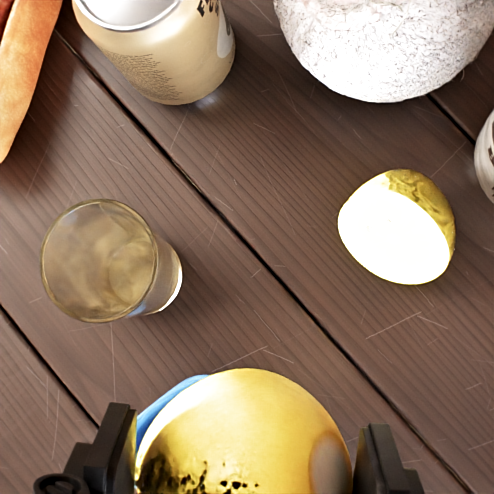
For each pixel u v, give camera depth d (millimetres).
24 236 494
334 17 392
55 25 508
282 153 479
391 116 473
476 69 470
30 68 476
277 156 480
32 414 481
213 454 205
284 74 485
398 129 472
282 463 201
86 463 185
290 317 468
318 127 478
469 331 454
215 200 481
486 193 446
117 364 478
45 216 494
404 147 470
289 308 468
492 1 394
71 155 496
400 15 379
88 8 378
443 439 449
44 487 181
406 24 381
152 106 493
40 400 482
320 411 226
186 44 397
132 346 478
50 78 504
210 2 396
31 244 493
